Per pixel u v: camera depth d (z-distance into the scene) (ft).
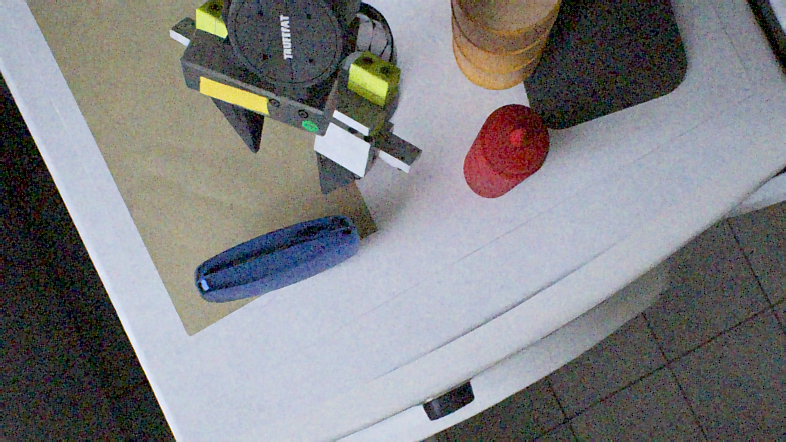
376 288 2.493
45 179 5.725
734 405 5.627
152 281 2.500
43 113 2.526
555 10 1.879
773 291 5.653
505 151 1.924
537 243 2.498
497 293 2.493
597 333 3.065
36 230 5.712
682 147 2.505
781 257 5.661
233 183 2.506
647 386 5.636
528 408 5.637
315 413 2.482
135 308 2.501
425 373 2.484
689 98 2.507
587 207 2.501
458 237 2.497
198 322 2.491
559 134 2.506
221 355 2.489
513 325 2.487
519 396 5.641
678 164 2.504
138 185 2.508
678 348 5.644
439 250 2.496
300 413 2.482
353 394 2.483
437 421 3.065
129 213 2.505
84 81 2.522
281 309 2.493
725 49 2.512
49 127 2.524
